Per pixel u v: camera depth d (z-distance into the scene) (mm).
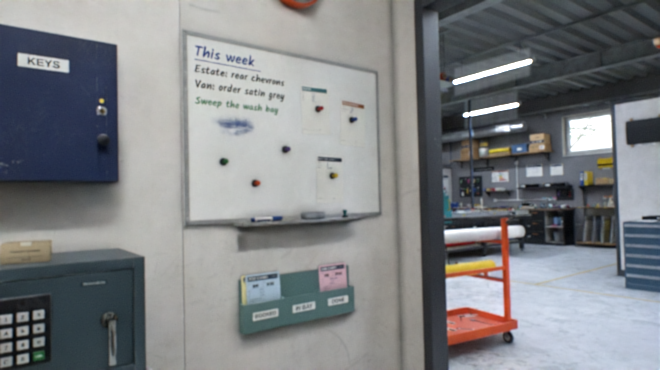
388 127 2201
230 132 1677
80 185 1384
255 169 1735
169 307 1533
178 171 1568
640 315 4322
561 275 6581
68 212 1361
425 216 2065
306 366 1862
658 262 5307
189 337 1571
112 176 1333
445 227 13012
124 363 1123
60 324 1043
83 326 1071
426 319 2062
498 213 9025
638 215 6218
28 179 1207
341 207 1986
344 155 2007
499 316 3735
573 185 10768
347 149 2019
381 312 2129
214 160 1635
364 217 2085
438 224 2089
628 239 5560
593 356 3257
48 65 1244
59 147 1254
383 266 2147
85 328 1074
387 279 2160
